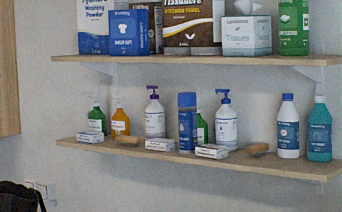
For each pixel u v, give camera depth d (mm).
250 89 2086
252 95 2084
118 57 2133
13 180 2943
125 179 2489
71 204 2707
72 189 2691
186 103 2040
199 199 2274
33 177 2846
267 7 2008
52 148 2738
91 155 2591
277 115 1963
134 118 2419
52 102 2701
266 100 2053
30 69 2765
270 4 2000
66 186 2712
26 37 2756
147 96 2365
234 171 2165
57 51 2642
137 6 2229
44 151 2774
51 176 2766
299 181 2014
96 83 2522
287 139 1937
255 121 2089
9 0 2761
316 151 1880
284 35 1853
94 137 2295
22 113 2838
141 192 2445
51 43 2659
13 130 2821
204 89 2201
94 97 2539
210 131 2207
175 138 2307
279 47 1884
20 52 2794
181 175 2311
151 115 2251
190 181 2289
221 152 1974
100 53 2323
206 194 2251
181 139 2065
